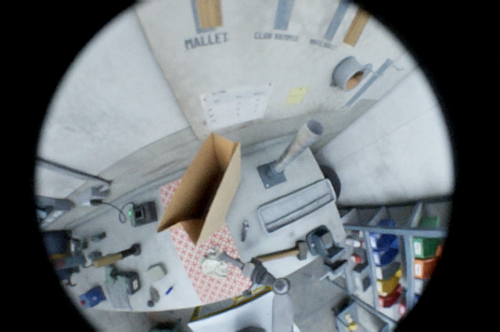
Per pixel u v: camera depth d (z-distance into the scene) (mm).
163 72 148
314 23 114
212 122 333
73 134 129
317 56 194
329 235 487
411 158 415
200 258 509
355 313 944
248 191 604
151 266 479
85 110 117
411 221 345
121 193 485
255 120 401
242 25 114
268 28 125
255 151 657
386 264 477
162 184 573
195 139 402
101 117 154
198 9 58
